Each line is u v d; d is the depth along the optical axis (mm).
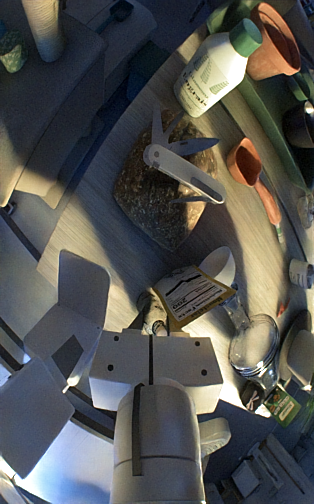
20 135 386
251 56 286
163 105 312
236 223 382
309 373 375
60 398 105
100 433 379
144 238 334
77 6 521
